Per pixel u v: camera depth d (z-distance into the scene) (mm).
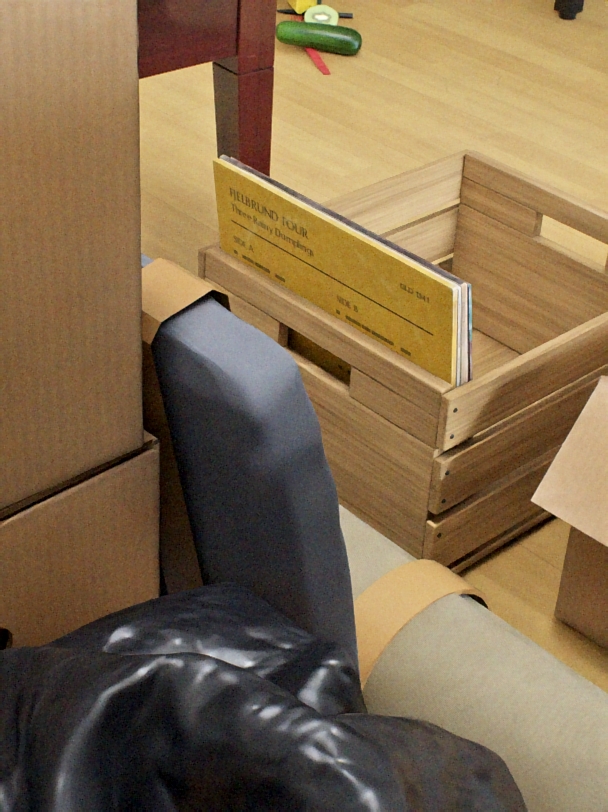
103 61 723
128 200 774
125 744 696
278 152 2251
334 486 876
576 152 2304
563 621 1418
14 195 723
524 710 1125
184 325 849
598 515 1242
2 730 751
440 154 2274
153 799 707
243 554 931
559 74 2565
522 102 2456
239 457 849
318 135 2309
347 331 1383
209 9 1494
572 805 1074
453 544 1422
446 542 1411
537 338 1740
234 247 1484
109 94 734
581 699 1131
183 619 842
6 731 749
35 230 742
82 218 759
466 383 1326
